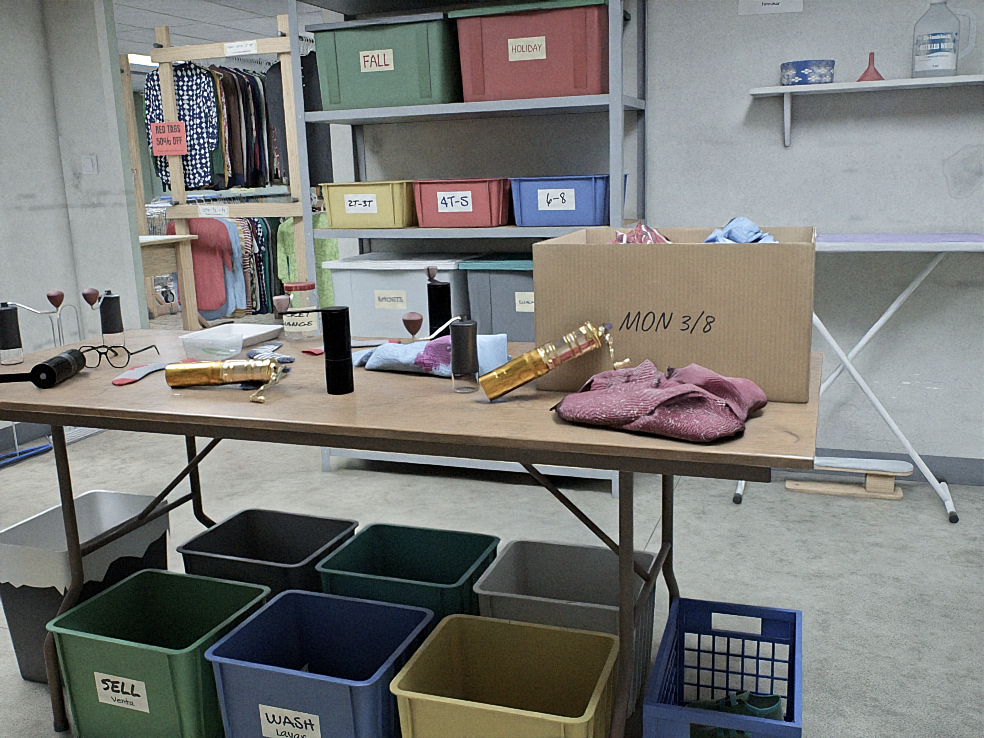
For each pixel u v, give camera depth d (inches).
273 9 285.97
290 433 63.99
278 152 248.28
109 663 73.78
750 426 56.58
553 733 61.04
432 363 72.91
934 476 131.73
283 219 287.32
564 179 123.92
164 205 344.18
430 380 71.88
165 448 161.32
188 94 251.06
